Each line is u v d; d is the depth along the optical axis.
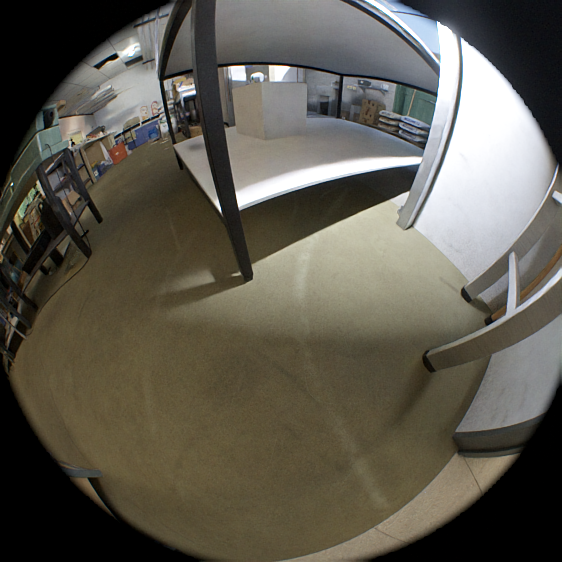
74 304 0.457
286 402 0.344
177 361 0.389
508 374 0.171
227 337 0.434
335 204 0.761
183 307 0.480
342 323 0.452
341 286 0.517
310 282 0.527
